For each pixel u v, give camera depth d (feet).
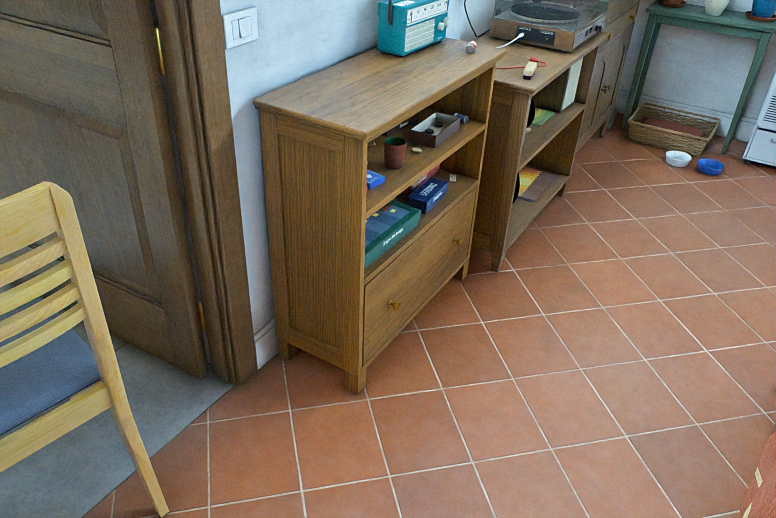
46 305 4.063
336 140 5.350
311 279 6.400
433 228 7.123
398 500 5.809
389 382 7.020
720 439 6.525
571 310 8.178
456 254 8.069
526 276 8.754
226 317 6.375
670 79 13.084
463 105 7.477
